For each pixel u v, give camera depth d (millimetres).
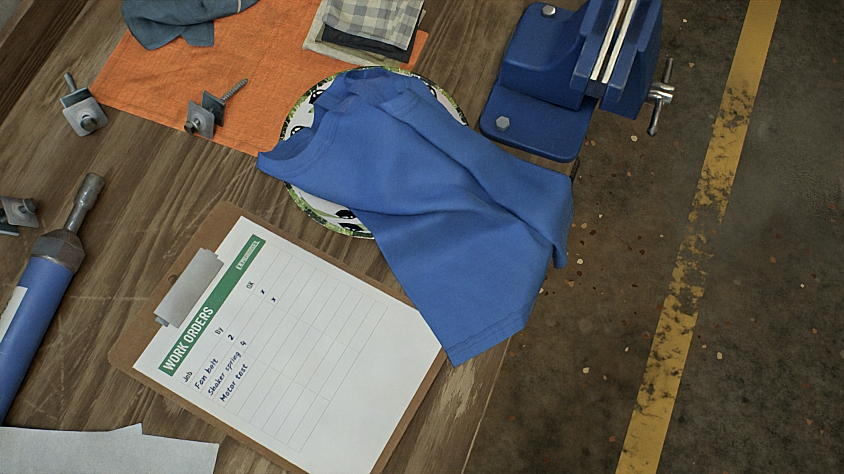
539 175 970
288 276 919
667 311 1852
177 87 1024
